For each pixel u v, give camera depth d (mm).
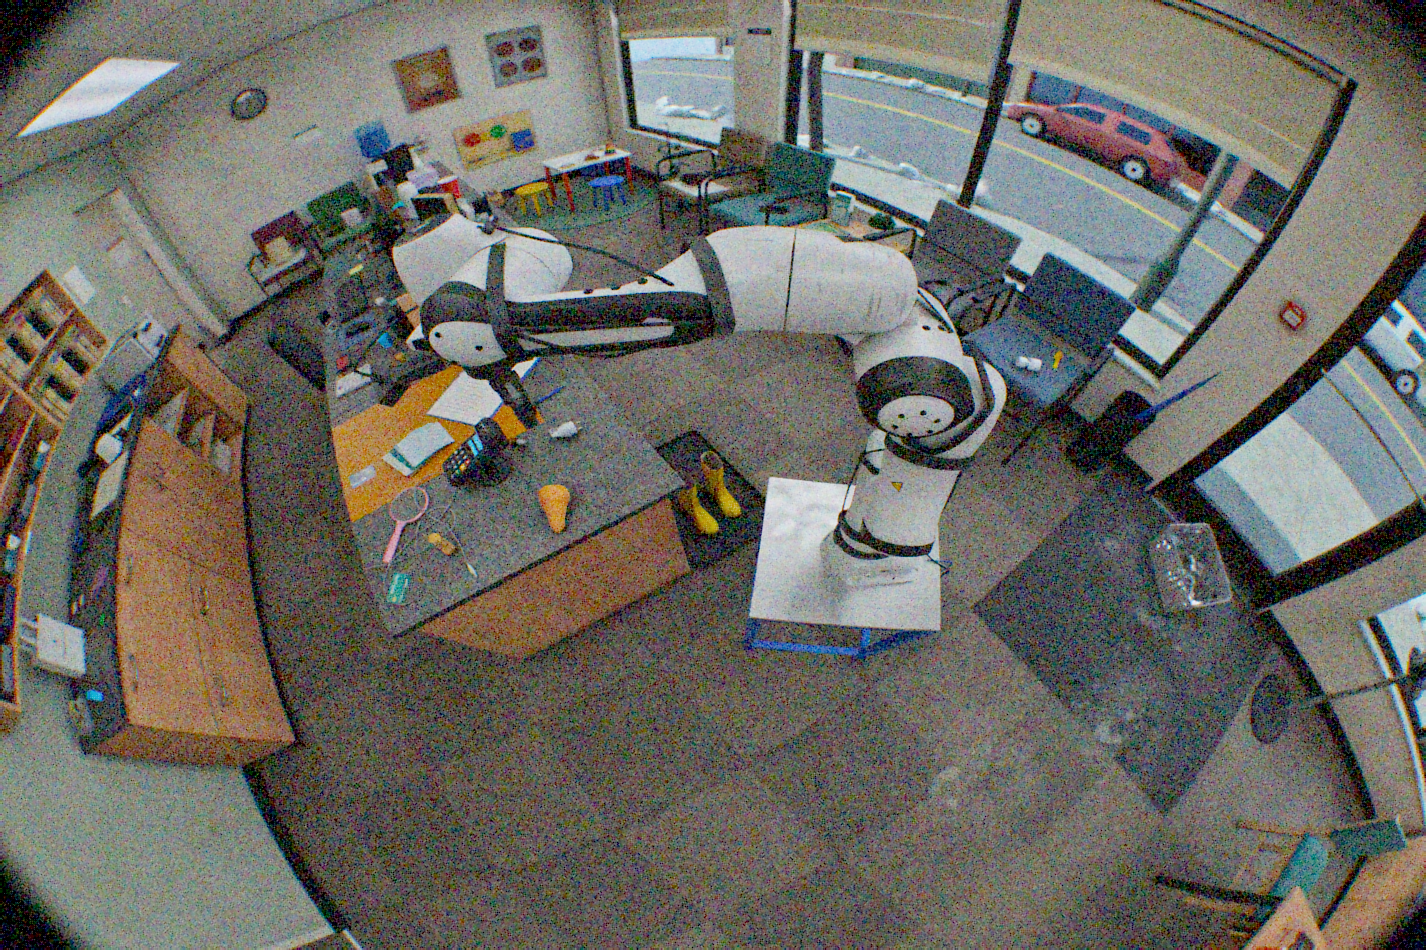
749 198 2550
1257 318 998
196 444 1678
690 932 940
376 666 1460
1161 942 546
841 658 1526
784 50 1796
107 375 1108
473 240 370
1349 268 549
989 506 1851
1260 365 1077
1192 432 1503
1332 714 928
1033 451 2011
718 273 345
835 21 1447
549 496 995
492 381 568
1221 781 1004
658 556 1418
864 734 1368
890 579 969
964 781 1238
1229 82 493
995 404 464
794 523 1058
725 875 1083
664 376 2271
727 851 1138
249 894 510
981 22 1006
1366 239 426
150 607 845
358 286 1652
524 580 1058
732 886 1057
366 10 1394
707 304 351
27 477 492
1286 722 1049
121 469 935
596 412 1207
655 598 1659
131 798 402
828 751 1340
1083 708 1340
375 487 1081
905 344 398
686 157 3204
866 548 851
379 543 991
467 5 1834
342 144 2373
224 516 1557
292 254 2635
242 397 2161
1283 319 880
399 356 1277
